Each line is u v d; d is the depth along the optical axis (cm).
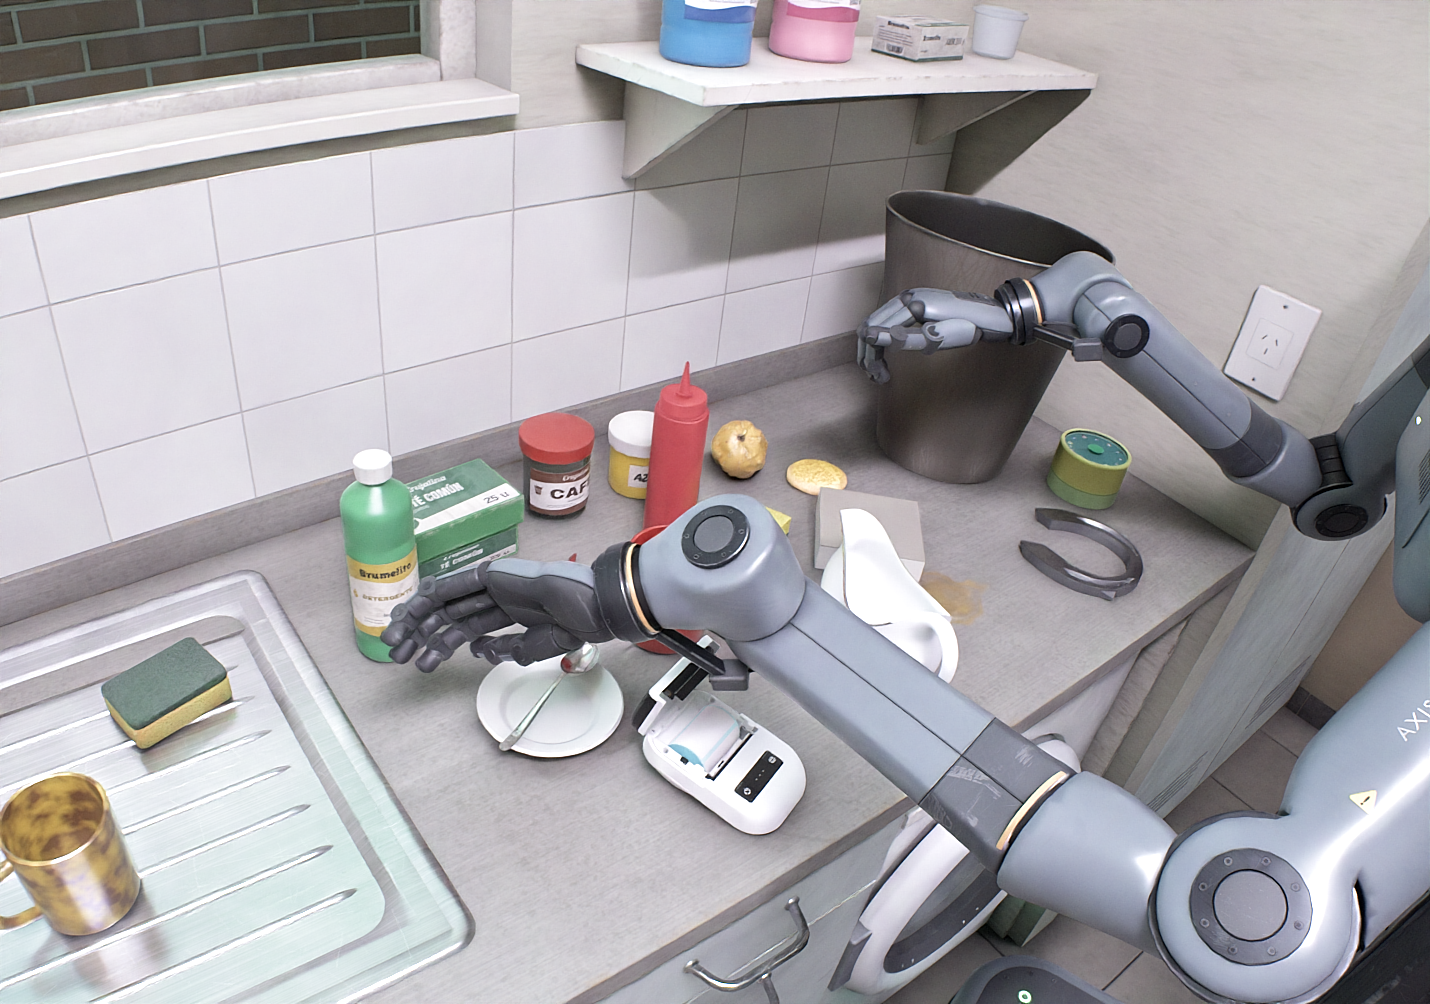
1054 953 164.1
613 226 105.7
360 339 96.4
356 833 74.3
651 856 74.0
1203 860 42.0
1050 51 111.9
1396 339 100.6
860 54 98.7
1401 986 71.1
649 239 109.4
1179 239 106.5
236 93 83.5
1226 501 111.7
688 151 105.5
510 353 107.7
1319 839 39.6
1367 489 85.9
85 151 73.0
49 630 89.6
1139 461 120.7
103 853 62.9
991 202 113.2
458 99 87.2
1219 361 107.1
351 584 84.3
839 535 102.3
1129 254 112.7
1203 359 84.8
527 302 105.1
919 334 88.4
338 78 87.9
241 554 100.1
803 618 62.5
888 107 118.1
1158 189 106.6
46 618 90.9
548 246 102.6
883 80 88.9
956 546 107.1
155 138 75.8
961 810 51.5
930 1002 156.8
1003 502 114.6
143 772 77.8
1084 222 116.5
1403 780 38.7
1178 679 124.6
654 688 74.3
